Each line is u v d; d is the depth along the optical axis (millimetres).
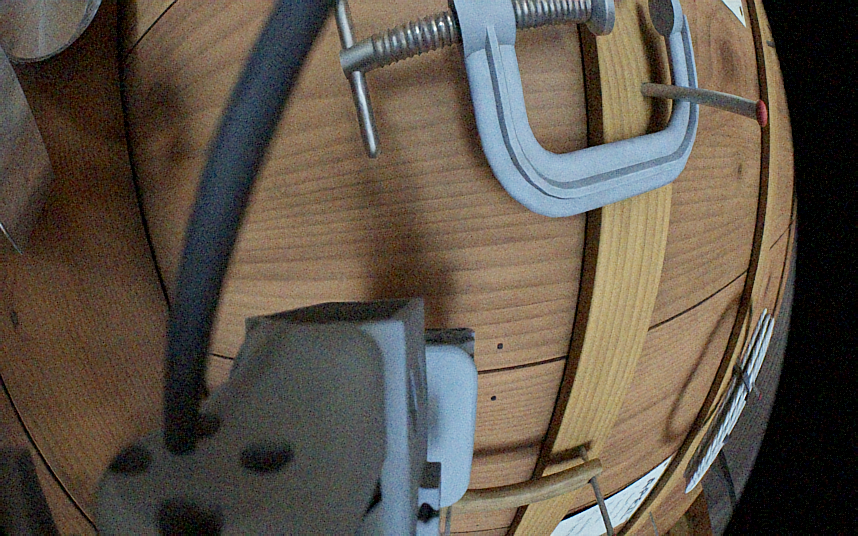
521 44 121
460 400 70
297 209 182
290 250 192
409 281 176
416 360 50
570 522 213
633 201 104
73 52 128
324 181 172
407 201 162
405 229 167
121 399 169
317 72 154
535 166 92
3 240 66
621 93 93
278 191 182
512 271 156
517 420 187
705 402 108
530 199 97
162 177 211
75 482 85
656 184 75
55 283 120
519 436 191
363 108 106
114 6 166
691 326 114
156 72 184
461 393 70
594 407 142
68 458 88
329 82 154
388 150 157
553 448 162
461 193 153
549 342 161
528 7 77
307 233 185
